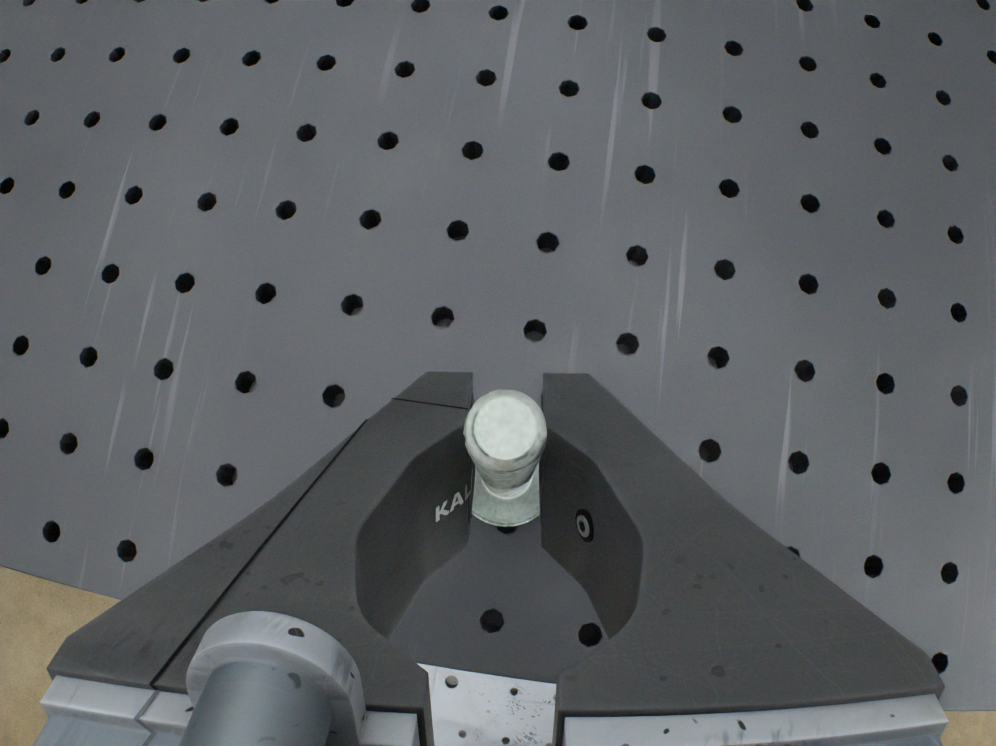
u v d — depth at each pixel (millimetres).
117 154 212
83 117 215
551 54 217
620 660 74
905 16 221
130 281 203
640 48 217
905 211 205
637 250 207
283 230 205
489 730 474
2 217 208
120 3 225
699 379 195
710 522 95
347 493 102
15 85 219
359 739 65
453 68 216
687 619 79
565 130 211
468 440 101
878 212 207
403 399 128
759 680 70
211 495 190
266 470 191
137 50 220
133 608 79
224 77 217
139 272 203
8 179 212
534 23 219
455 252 203
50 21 225
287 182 208
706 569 87
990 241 203
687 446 191
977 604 180
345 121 212
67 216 208
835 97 214
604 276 201
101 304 201
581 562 120
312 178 209
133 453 192
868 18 224
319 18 221
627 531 98
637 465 108
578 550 120
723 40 218
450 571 185
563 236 204
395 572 109
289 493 101
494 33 219
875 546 185
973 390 193
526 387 195
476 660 180
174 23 222
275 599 82
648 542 92
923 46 219
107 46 221
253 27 221
